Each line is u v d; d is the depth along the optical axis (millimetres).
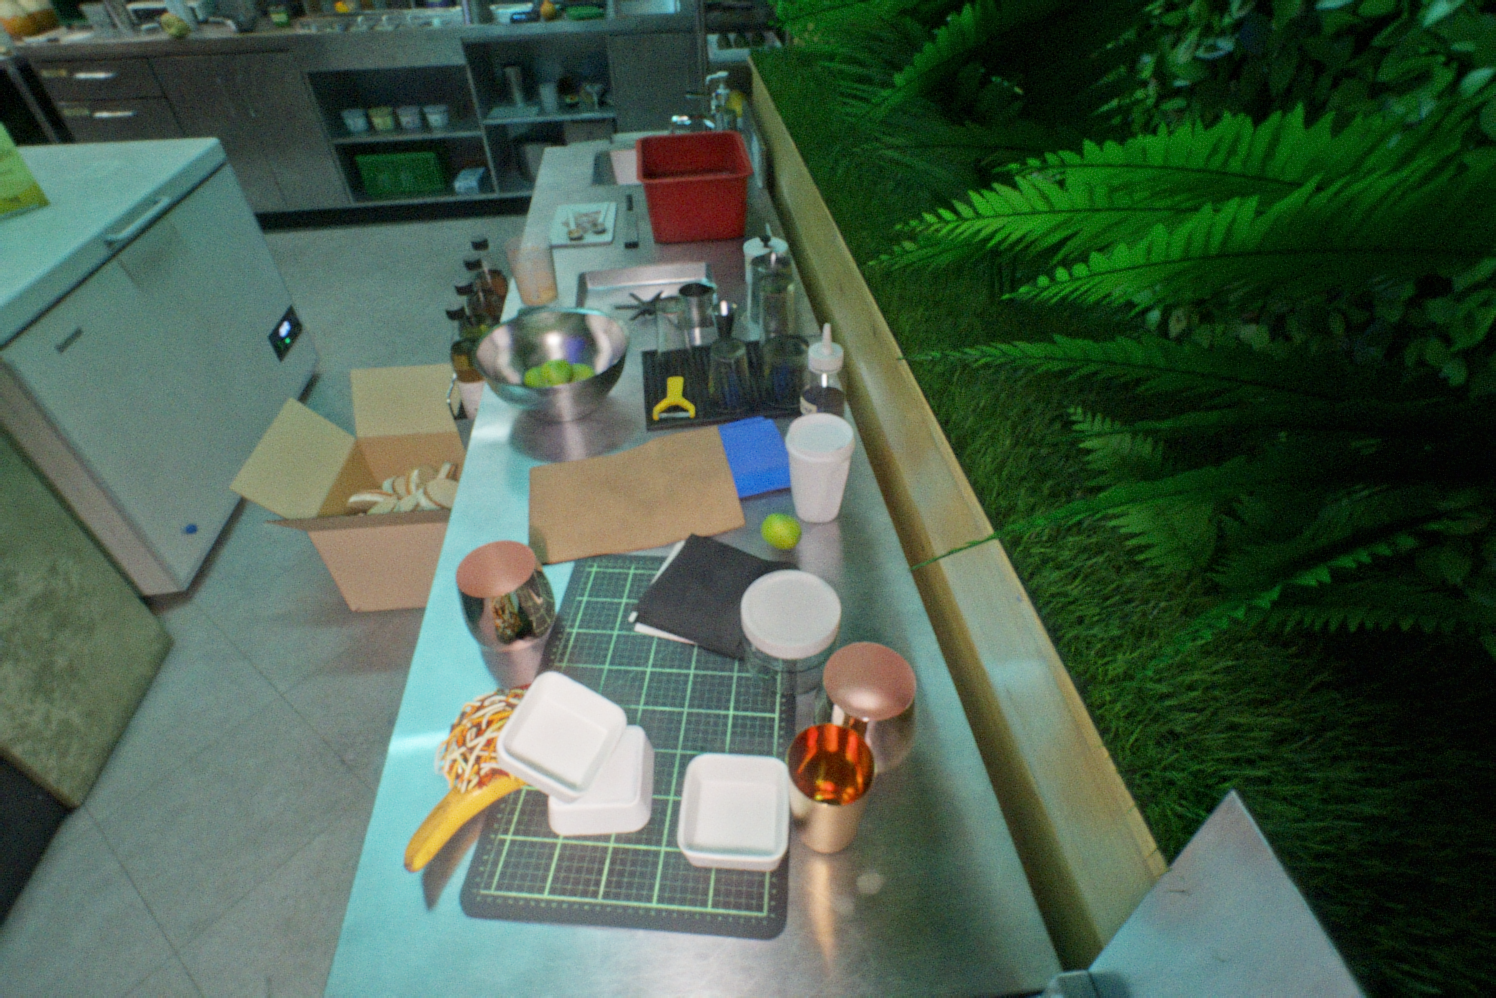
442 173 4101
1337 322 682
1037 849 725
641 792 732
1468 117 564
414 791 777
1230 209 393
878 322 1062
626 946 665
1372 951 439
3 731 1514
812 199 1521
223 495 2285
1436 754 542
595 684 863
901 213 1245
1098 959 579
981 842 723
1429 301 596
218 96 3619
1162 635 602
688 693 851
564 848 726
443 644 916
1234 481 453
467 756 748
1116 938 548
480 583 922
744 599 813
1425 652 588
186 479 2127
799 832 708
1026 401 854
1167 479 424
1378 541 400
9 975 1437
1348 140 433
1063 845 666
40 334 1696
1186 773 537
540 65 4246
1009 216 548
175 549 2057
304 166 3853
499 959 660
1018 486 768
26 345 1658
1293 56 706
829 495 1013
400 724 836
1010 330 960
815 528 1048
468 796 738
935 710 830
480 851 727
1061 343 501
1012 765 766
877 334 1121
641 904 687
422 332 3221
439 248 3866
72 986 1419
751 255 1549
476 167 4203
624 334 1256
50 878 1566
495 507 1099
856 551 1013
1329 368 466
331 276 3652
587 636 915
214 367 2302
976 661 839
